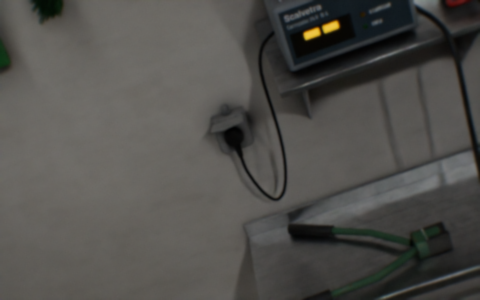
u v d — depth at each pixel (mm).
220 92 1398
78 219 1519
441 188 1477
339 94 1423
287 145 1471
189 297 1653
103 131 1419
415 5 1153
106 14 1301
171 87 1384
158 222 1540
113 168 1464
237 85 1394
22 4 1278
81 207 1504
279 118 1438
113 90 1377
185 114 1416
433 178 1518
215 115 1419
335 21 1121
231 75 1382
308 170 1506
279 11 1106
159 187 1496
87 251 1563
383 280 1296
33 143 1419
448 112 1465
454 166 1519
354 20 1123
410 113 1458
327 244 1448
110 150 1442
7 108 1377
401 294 1257
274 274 1423
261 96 1410
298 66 1155
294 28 1121
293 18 1113
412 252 1297
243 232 1573
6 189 1467
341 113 1445
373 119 1458
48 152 1432
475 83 1436
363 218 1482
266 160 1485
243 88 1398
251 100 1413
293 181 1517
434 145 1502
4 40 1309
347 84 1413
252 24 1334
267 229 1560
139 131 1426
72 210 1506
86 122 1406
